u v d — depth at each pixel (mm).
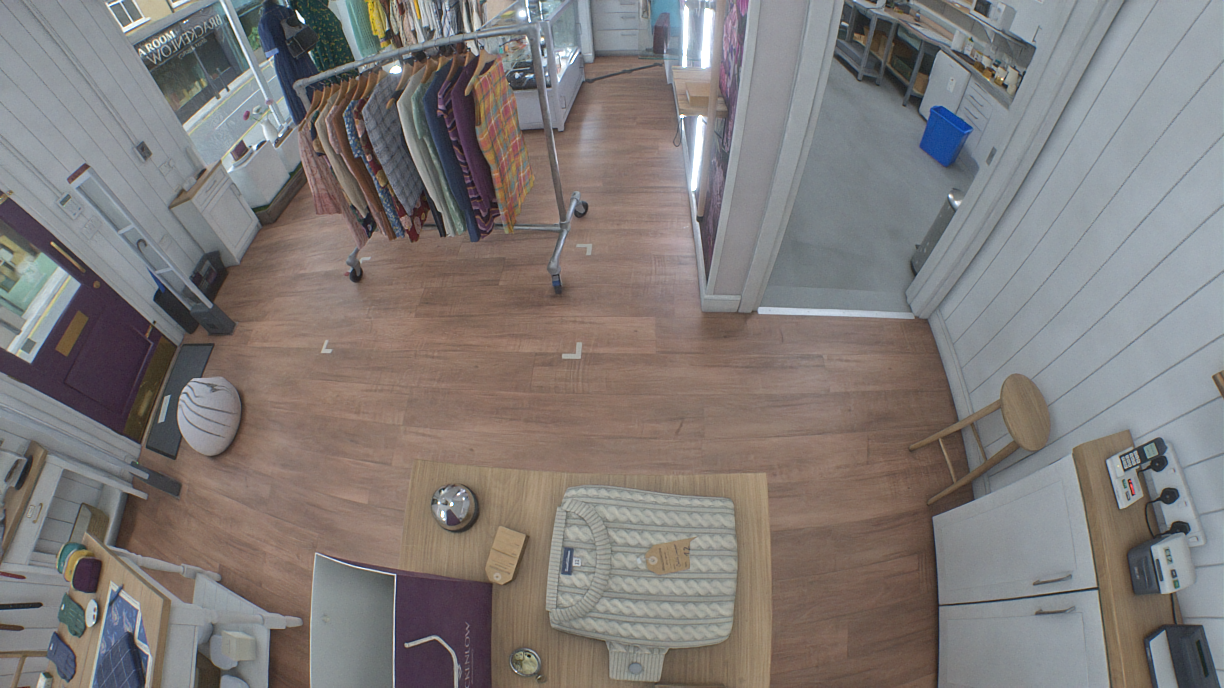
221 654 810
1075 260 841
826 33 825
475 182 1570
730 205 1429
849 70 3793
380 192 1684
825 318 1916
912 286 1913
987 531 938
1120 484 497
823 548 1364
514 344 1893
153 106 1345
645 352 1850
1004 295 1278
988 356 1397
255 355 1914
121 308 1405
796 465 1553
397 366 1849
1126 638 314
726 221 1494
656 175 2511
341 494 1507
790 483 1516
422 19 2968
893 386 1705
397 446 1637
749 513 622
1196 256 364
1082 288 819
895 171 2623
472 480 663
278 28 1998
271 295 2168
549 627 534
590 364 1828
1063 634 478
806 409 1677
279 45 2125
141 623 466
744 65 969
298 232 2496
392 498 1512
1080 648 409
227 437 1539
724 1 855
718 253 1640
